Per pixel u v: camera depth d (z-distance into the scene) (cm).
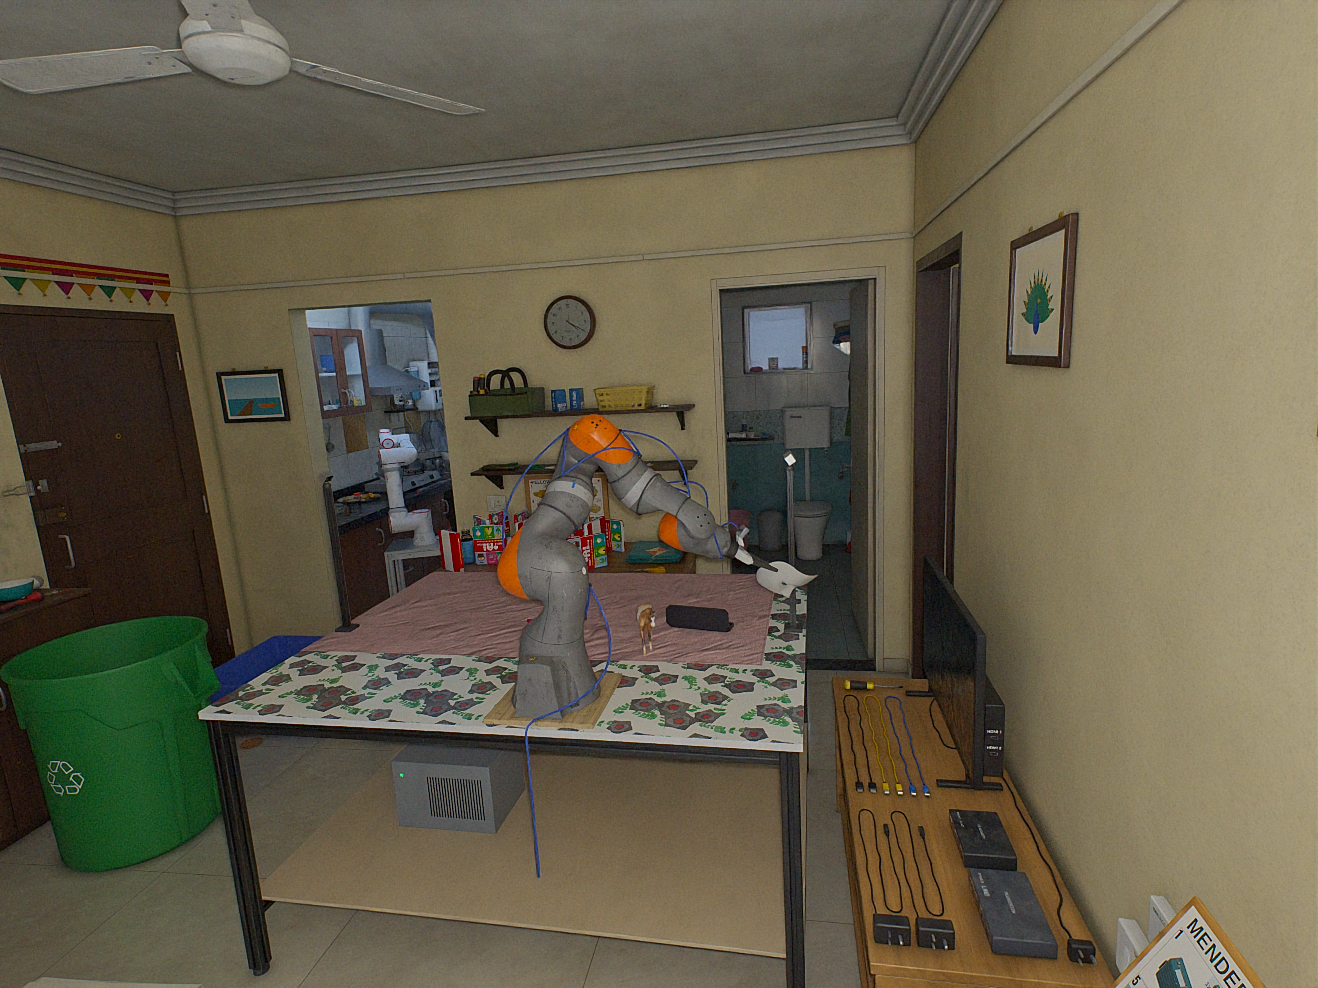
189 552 418.7
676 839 234.7
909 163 346.5
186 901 254.9
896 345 363.3
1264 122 94.9
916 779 206.3
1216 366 105.6
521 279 388.8
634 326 383.5
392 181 384.2
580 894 213.3
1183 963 93.6
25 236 335.2
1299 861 91.4
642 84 276.1
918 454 360.2
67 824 268.9
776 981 208.6
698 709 189.7
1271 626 95.0
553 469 385.0
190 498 419.8
